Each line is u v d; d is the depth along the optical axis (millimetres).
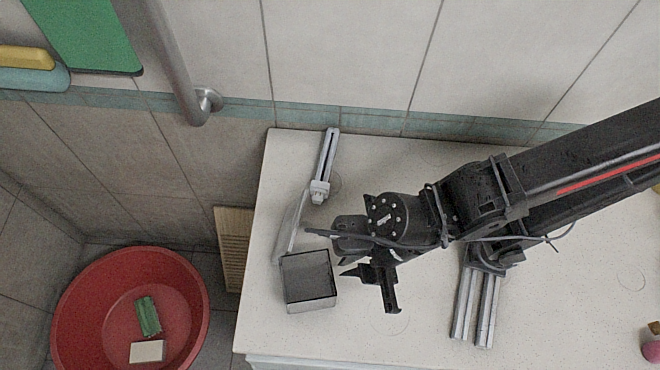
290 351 684
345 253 531
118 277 1441
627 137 425
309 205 797
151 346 1374
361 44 665
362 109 804
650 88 702
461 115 798
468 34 632
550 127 809
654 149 415
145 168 1077
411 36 644
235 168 1042
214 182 1116
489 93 741
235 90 784
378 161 843
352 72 721
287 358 696
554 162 446
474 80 716
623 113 434
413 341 695
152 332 1397
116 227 1470
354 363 695
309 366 702
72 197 1271
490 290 714
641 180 495
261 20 638
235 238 1311
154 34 578
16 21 676
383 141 864
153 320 1413
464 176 477
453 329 697
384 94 763
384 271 589
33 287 1306
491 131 834
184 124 893
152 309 1430
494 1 580
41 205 1313
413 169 837
